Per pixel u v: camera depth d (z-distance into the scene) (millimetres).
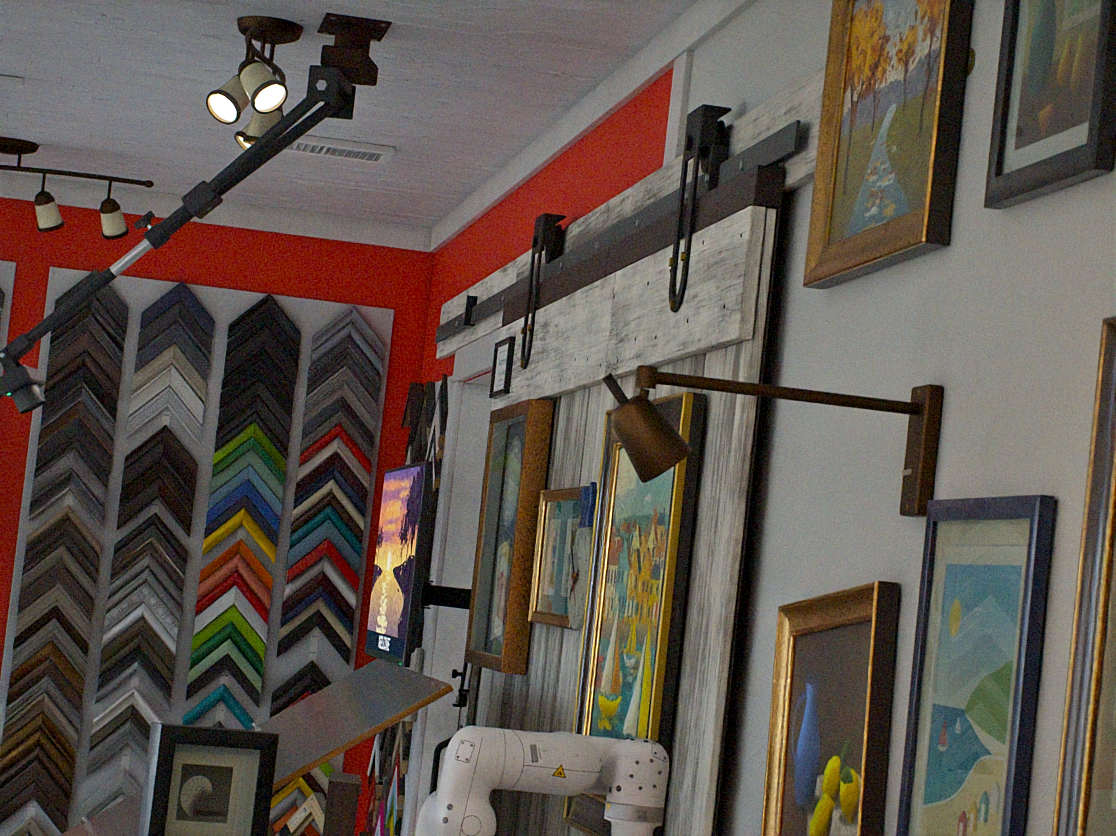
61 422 8585
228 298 8706
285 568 8701
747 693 4259
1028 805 3007
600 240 5687
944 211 3513
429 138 7077
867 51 3946
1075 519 2968
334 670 8714
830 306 4047
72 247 8645
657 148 5456
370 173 7787
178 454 8644
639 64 5648
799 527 4072
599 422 5449
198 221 8695
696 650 4423
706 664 4345
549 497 5778
